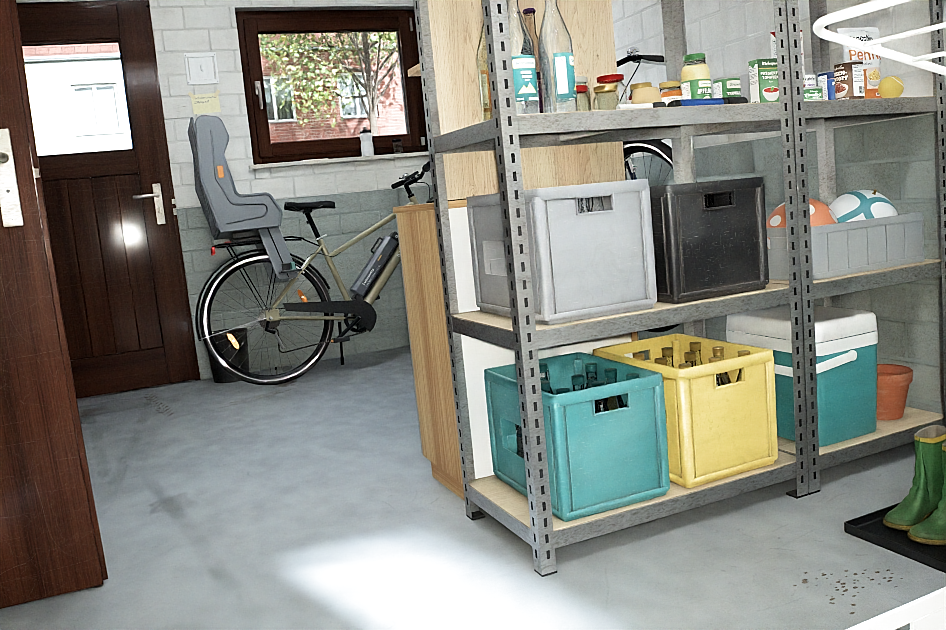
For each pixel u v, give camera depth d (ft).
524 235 5.634
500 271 6.739
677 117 6.055
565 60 5.755
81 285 14.104
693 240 6.309
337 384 13.476
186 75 14.441
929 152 7.456
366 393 12.595
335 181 15.700
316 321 15.792
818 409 7.074
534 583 5.856
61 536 6.286
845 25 8.101
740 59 9.555
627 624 5.164
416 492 7.994
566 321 5.939
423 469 8.677
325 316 14.143
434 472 8.340
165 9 14.227
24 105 6.011
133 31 14.033
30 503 6.173
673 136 7.751
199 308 14.917
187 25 14.398
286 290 13.870
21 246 6.009
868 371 7.235
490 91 5.574
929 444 6.046
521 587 5.815
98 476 9.521
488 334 6.230
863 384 7.227
